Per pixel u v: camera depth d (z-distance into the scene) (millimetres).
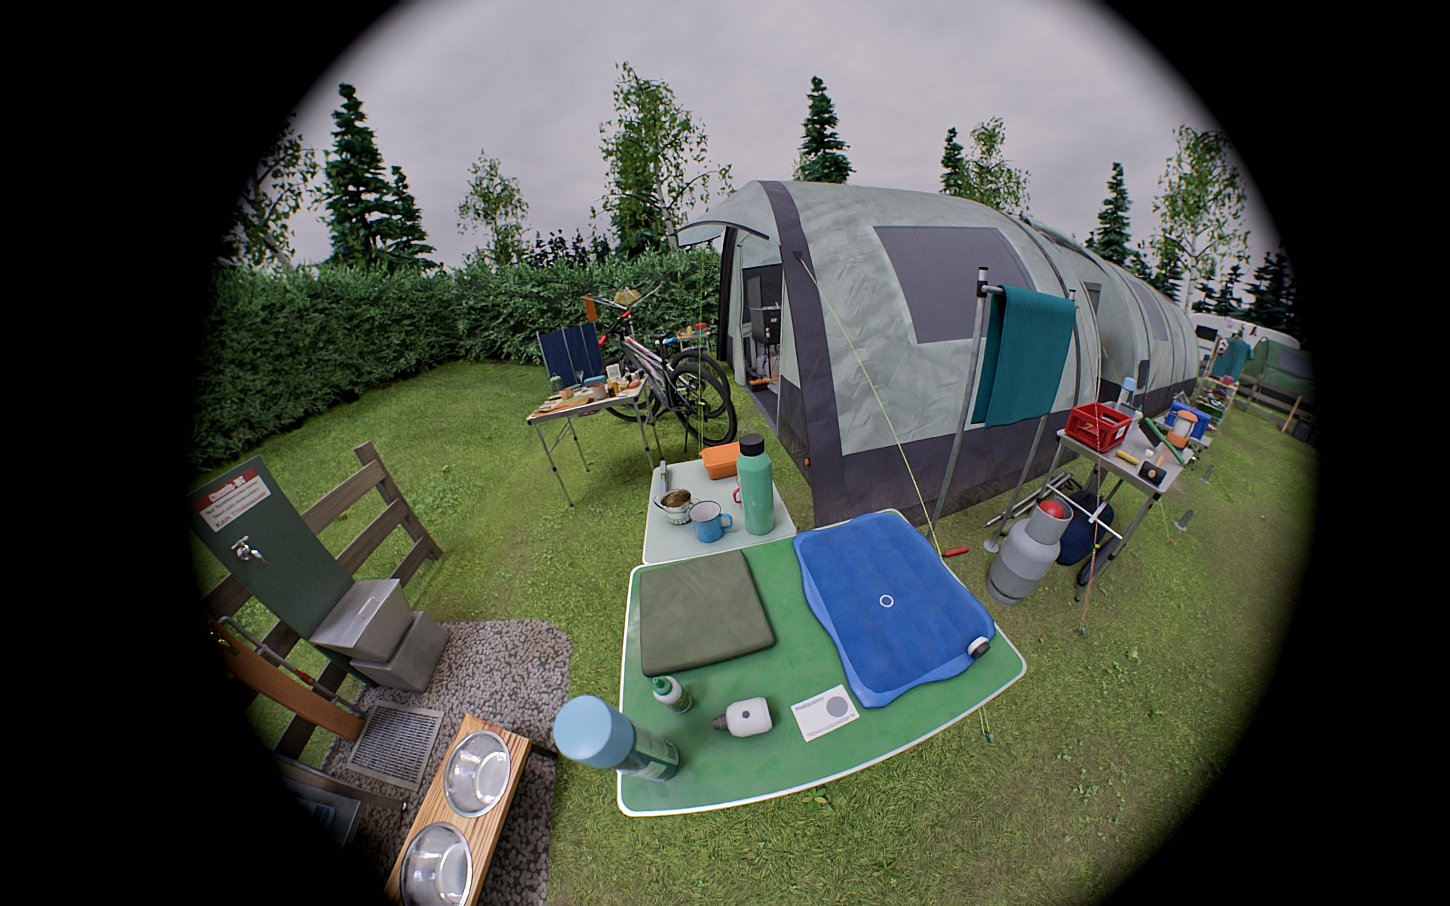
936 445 1462
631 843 422
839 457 1417
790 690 393
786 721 349
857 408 1446
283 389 1498
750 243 3711
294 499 1037
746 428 2754
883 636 433
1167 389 2055
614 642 1038
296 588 416
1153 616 611
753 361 4724
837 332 1451
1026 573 838
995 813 369
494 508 1920
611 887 307
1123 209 7509
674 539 781
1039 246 1350
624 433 2939
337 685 470
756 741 326
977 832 345
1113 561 920
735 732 317
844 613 480
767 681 410
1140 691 432
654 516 872
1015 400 721
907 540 606
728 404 2042
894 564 555
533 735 660
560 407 1611
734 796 258
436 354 5114
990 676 337
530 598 1212
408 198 7585
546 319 5522
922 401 1450
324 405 2313
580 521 1750
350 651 479
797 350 1421
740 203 1587
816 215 1511
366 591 667
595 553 1499
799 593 560
